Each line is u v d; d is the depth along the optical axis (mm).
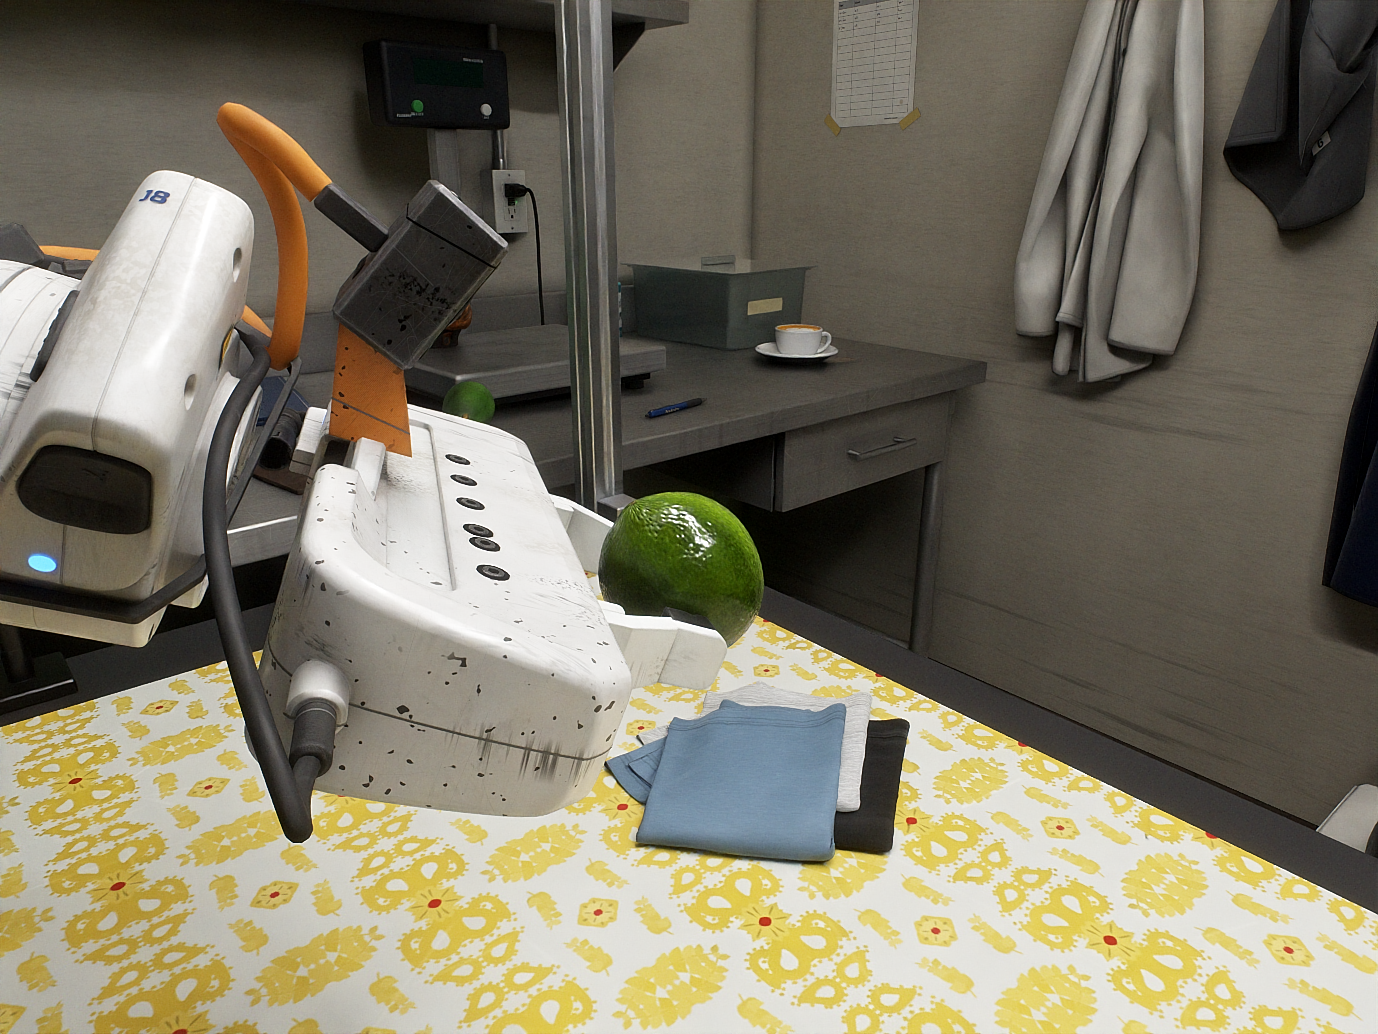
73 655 1446
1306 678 1584
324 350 1642
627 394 1500
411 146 1684
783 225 2211
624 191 2014
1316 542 1526
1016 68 1714
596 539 334
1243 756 1693
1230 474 1600
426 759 191
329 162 1597
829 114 2043
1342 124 1304
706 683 275
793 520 2412
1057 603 1901
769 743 609
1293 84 1406
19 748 643
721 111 2135
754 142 2219
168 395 175
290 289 257
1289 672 1602
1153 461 1692
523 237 1881
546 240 1918
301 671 182
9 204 1325
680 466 1694
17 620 222
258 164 232
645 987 457
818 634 810
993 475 1944
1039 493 1875
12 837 557
